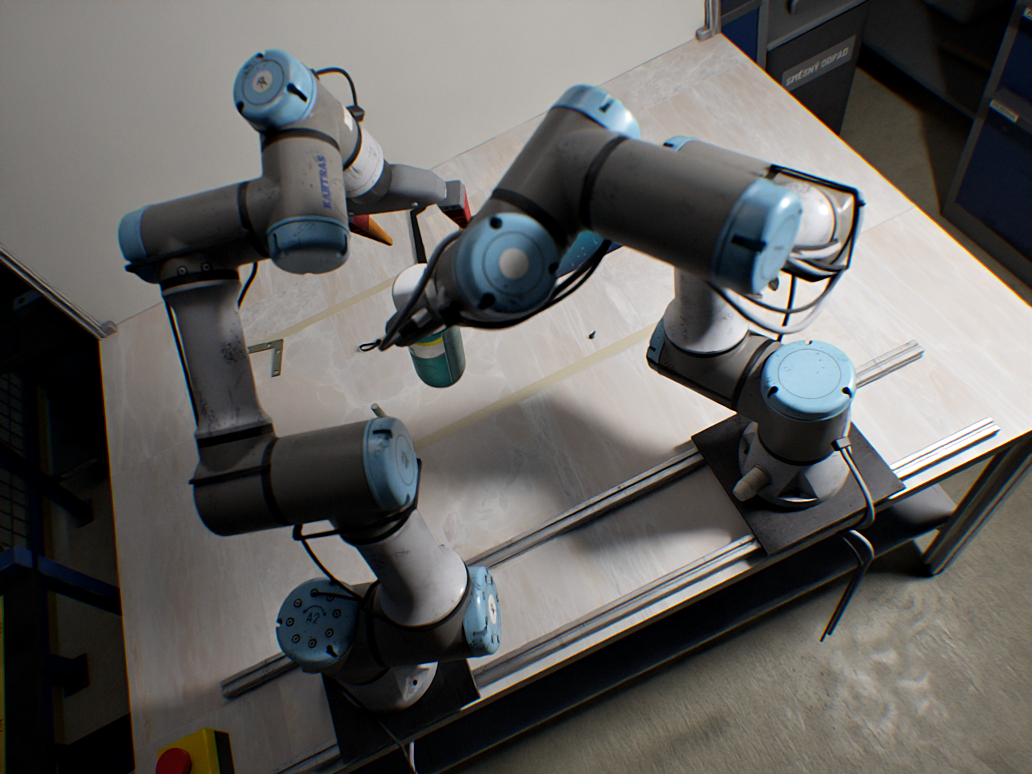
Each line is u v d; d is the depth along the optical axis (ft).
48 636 6.089
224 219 1.848
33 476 6.569
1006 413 2.953
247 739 3.065
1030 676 4.545
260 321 4.291
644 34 4.423
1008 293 3.209
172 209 1.888
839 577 5.107
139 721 3.227
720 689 4.943
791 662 4.917
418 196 2.355
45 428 7.824
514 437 3.470
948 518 4.408
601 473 3.266
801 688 4.826
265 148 1.880
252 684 3.153
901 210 3.562
